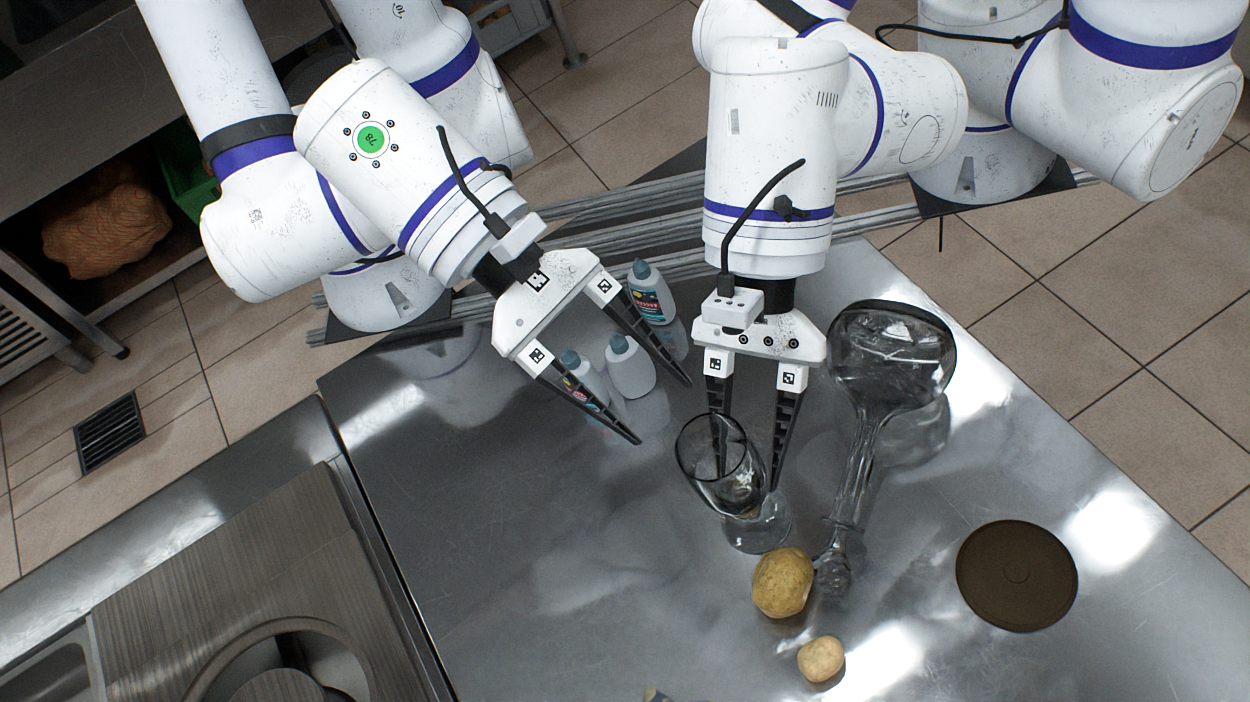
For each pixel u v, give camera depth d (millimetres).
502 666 1061
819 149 668
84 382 2784
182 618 1192
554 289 742
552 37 3149
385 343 1377
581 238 1372
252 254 818
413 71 1102
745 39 653
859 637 983
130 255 2653
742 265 696
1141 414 1940
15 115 2204
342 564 1178
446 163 703
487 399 1275
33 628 1263
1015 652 937
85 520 2487
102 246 2594
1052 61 977
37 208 2710
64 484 2577
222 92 813
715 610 1037
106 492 2523
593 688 1022
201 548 1245
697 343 779
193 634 1175
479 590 1121
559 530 1139
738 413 1167
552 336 1307
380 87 705
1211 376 1947
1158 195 994
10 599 1300
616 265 1323
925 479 1060
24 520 2541
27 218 2899
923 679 945
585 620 1067
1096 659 915
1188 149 964
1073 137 982
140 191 2609
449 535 1172
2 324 2527
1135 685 894
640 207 1402
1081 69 930
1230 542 1760
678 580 1066
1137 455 1895
